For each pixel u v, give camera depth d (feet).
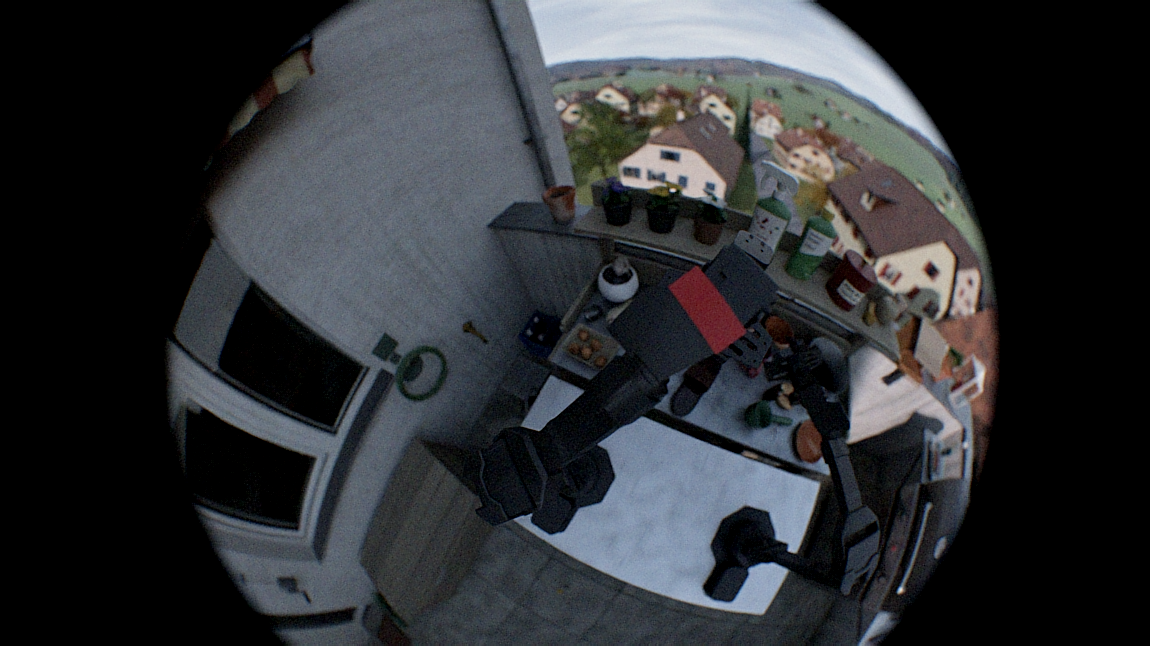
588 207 3.381
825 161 65.011
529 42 1.853
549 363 5.920
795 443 1.670
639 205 2.130
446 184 2.683
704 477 1.816
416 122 1.703
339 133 0.945
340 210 1.531
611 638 2.468
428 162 2.238
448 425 4.619
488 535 3.863
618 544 1.664
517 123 3.040
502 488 0.772
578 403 0.661
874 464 2.561
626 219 1.981
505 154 3.261
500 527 4.141
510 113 2.789
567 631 2.681
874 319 0.974
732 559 1.271
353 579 2.063
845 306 1.165
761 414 1.919
